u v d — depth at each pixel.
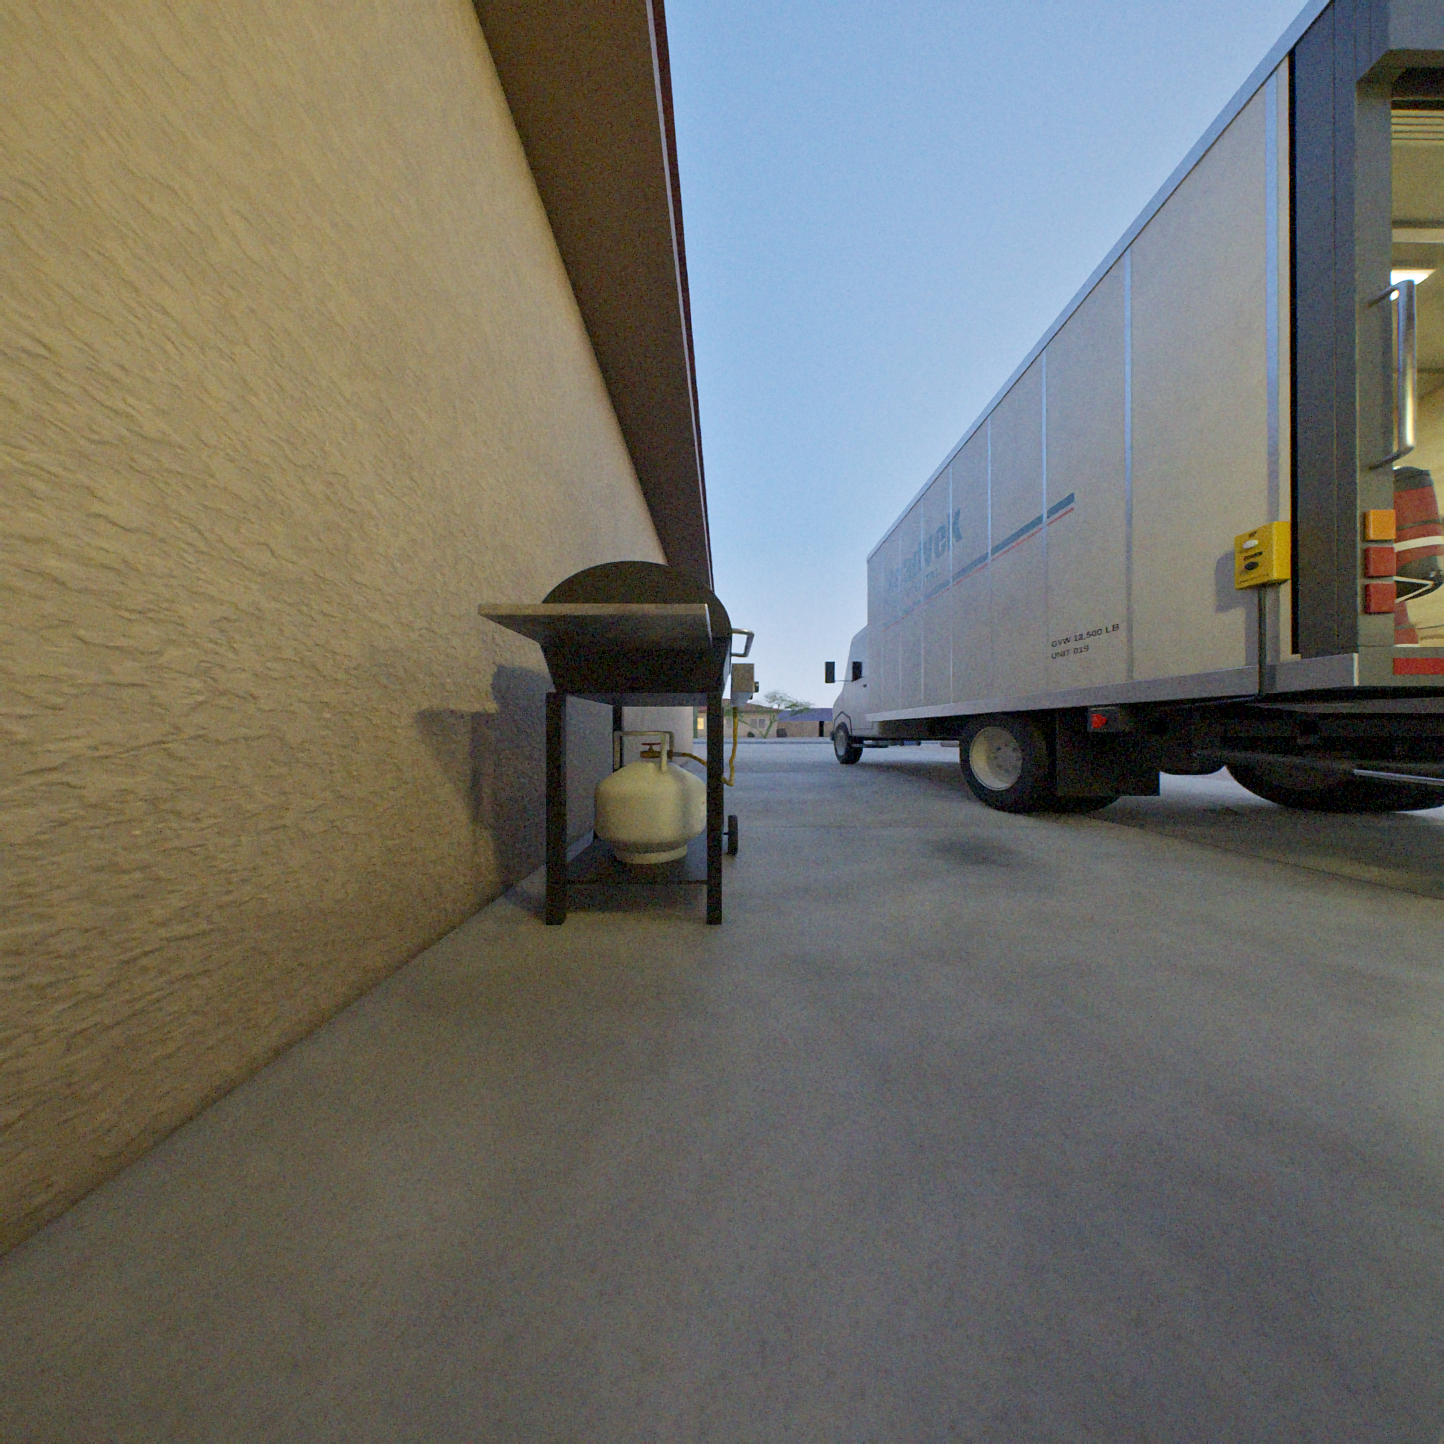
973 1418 0.272
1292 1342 0.306
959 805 2.539
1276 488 1.127
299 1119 0.483
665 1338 0.308
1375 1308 0.324
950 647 2.769
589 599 0.949
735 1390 0.284
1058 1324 0.316
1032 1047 0.592
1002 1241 0.367
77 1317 0.320
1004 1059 0.571
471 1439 0.264
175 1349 0.303
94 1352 0.301
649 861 1.090
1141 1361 0.297
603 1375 0.291
